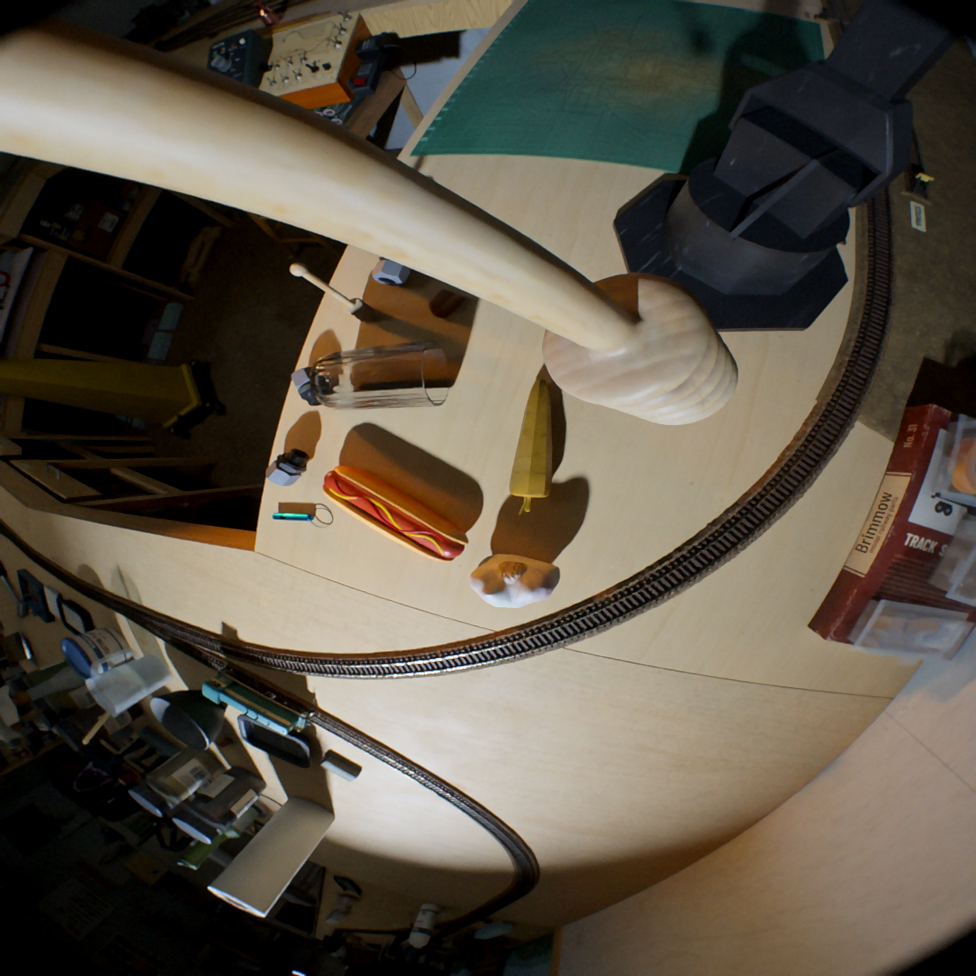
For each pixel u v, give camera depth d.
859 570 0.237
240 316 1.553
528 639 0.316
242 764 0.463
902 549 0.218
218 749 0.471
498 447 0.311
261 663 0.392
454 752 0.359
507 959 0.410
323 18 0.280
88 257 0.990
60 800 1.783
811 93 0.077
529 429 0.281
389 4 0.254
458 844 0.390
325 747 0.403
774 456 0.265
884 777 0.196
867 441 0.244
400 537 0.307
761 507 0.265
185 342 1.648
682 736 0.303
